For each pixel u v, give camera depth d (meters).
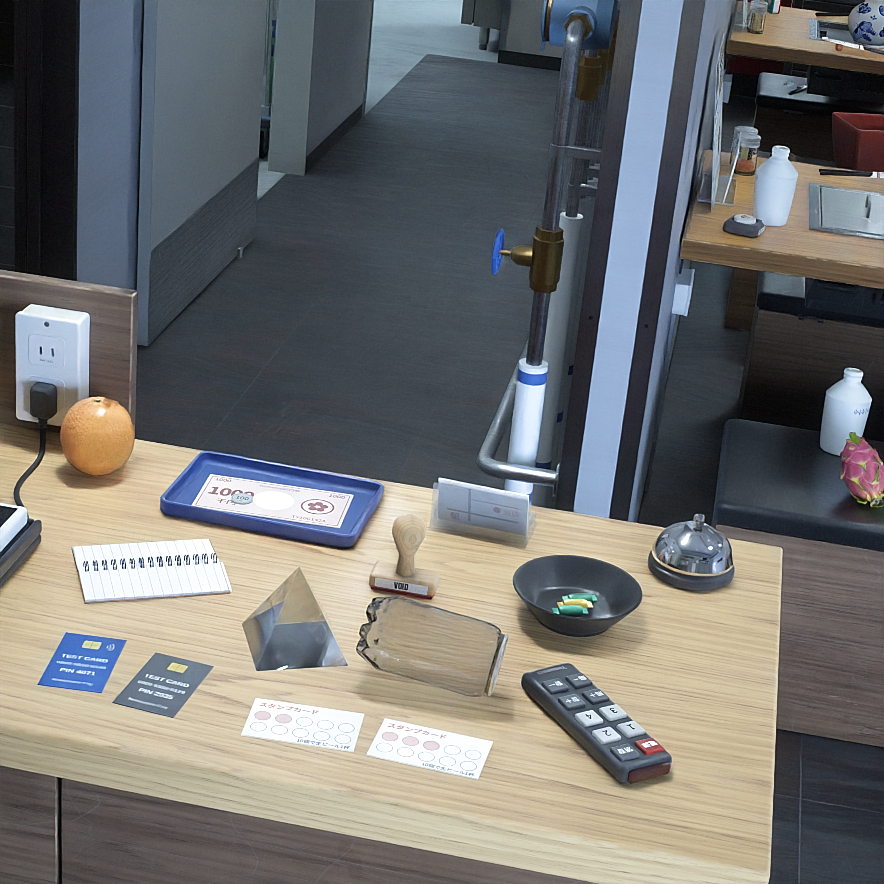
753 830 1.364
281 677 1.502
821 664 3.087
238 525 1.733
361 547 1.727
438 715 1.471
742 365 4.783
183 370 4.399
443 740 1.437
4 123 4.248
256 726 1.430
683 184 3.066
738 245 3.409
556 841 1.341
